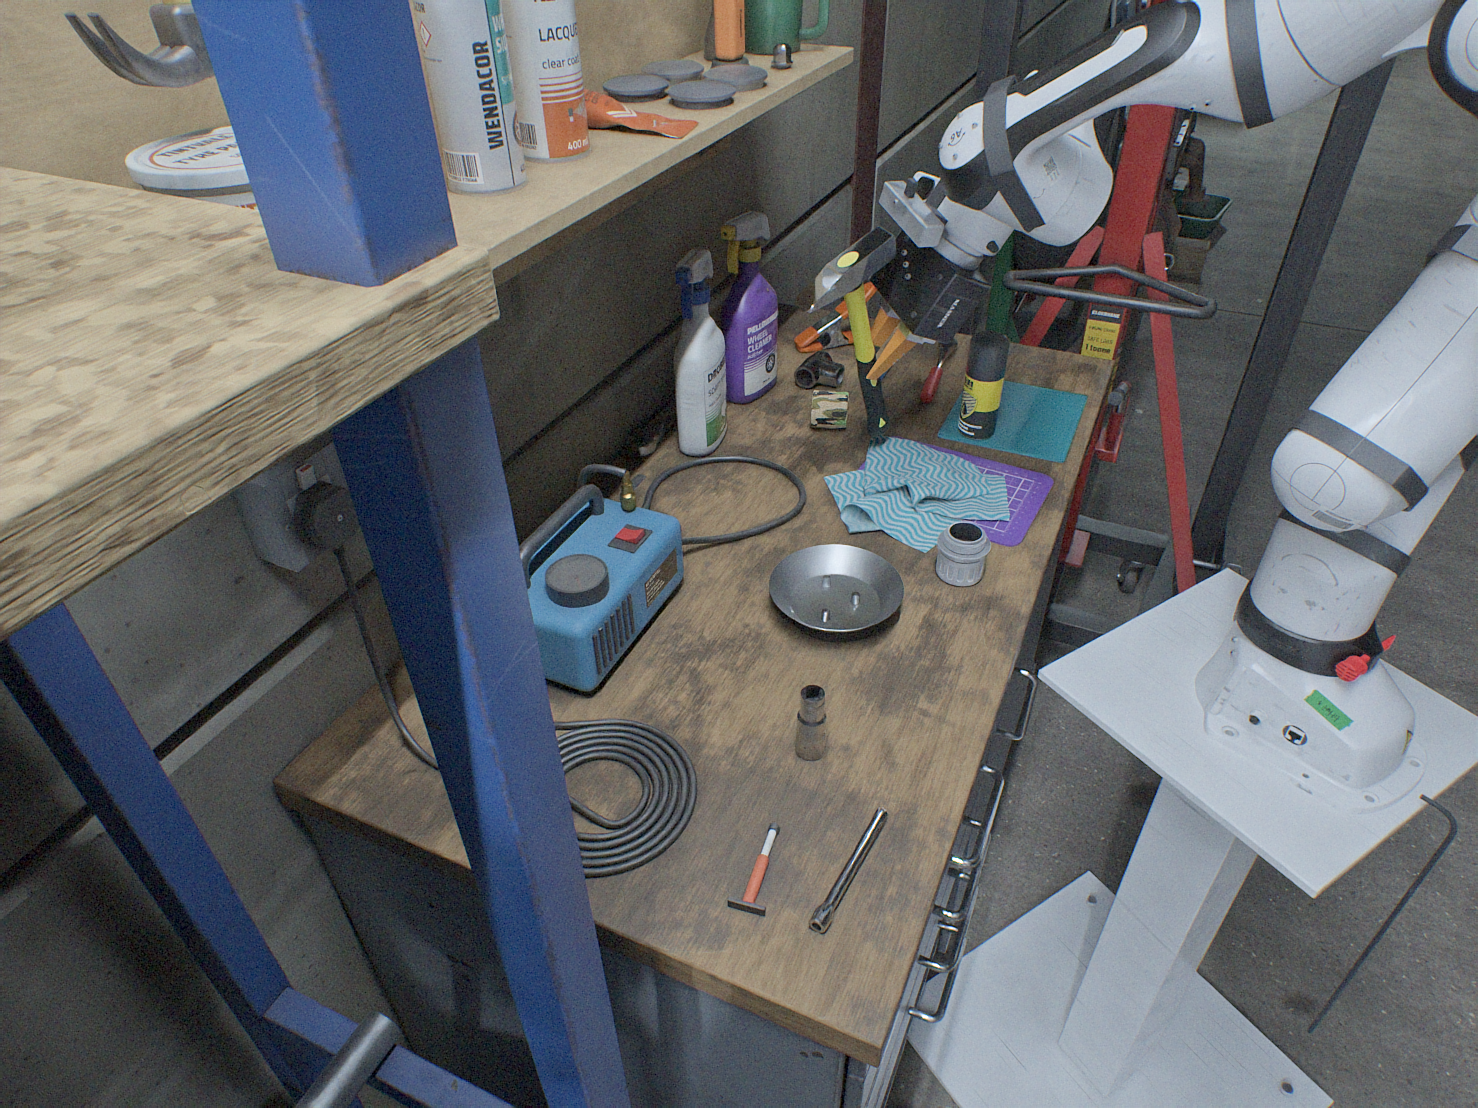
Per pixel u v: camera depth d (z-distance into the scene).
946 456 1.295
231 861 0.878
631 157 0.862
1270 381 1.947
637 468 1.307
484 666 0.368
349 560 0.920
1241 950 1.702
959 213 1.025
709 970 0.741
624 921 0.774
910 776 0.886
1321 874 0.876
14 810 0.679
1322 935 1.722
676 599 1.089
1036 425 1.376
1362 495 0.758
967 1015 1.604
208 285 0.274
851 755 0.906
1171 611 1.163
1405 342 0.748
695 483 1.276
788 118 1.599
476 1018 1.056
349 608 0.946
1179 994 1.390
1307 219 1.759
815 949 0.753
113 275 0.281
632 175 0.838
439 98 0.740
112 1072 0.815
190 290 0.272
